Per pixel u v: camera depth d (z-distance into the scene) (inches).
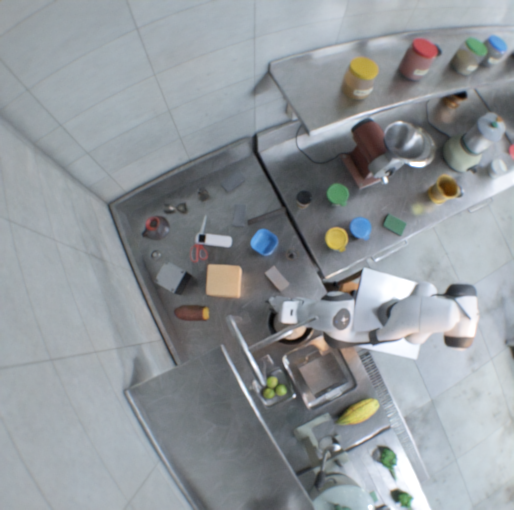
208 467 31.91
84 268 34.69
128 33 24.11
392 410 93.54
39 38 18.32
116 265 46.53
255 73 40.41
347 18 34.96
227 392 32.80
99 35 22.35
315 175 62.90
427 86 42.18
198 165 56.31
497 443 95.02
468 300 39.90
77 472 17.36
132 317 43.86
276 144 62.58
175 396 32.35
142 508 21.84
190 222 60.40
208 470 31.87
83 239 37.57
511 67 44.60
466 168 63.10
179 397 32.38
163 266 53.74
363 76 35.85
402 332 40.80
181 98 38.60
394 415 93.45
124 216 58.05
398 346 67.28
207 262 60.02
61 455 16.82
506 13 39.82
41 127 28.84
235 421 32.59
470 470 93.56
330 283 95.32
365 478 58.60
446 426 94.26
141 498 22.67
